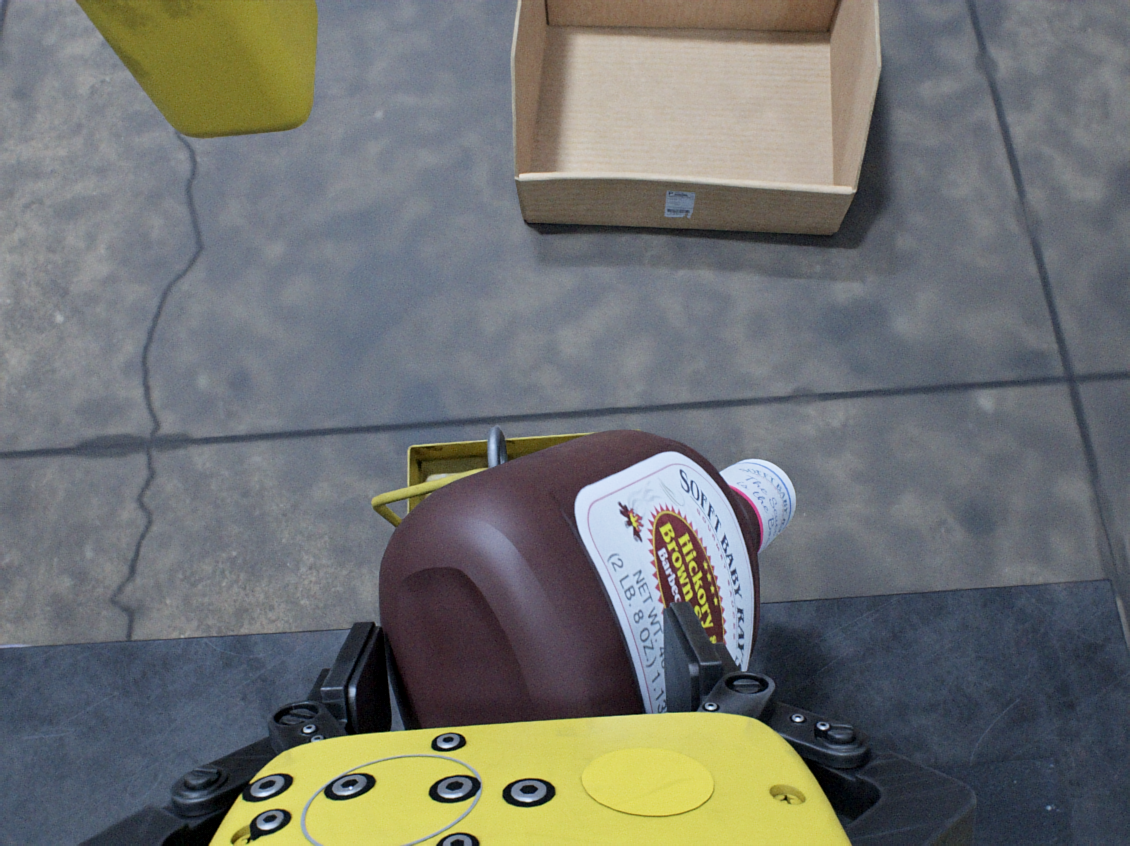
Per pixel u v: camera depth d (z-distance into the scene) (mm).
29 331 1589
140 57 257
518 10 1385
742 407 1463
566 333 1524
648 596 226
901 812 143
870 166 1597
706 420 1459
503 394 1494
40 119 1745
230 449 1491
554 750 138
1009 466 1405
